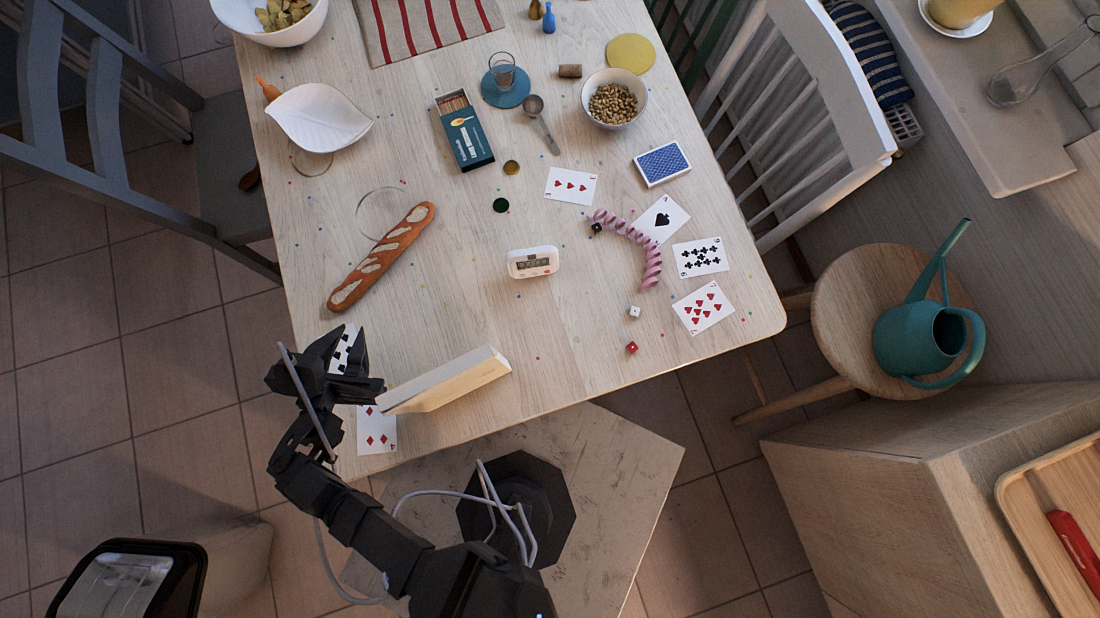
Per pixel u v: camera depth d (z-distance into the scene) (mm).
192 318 1551
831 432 1086
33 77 829
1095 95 742
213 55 1787
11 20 1156
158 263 1595
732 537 1388
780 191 1387
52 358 1524
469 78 899
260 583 1337
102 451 1455
